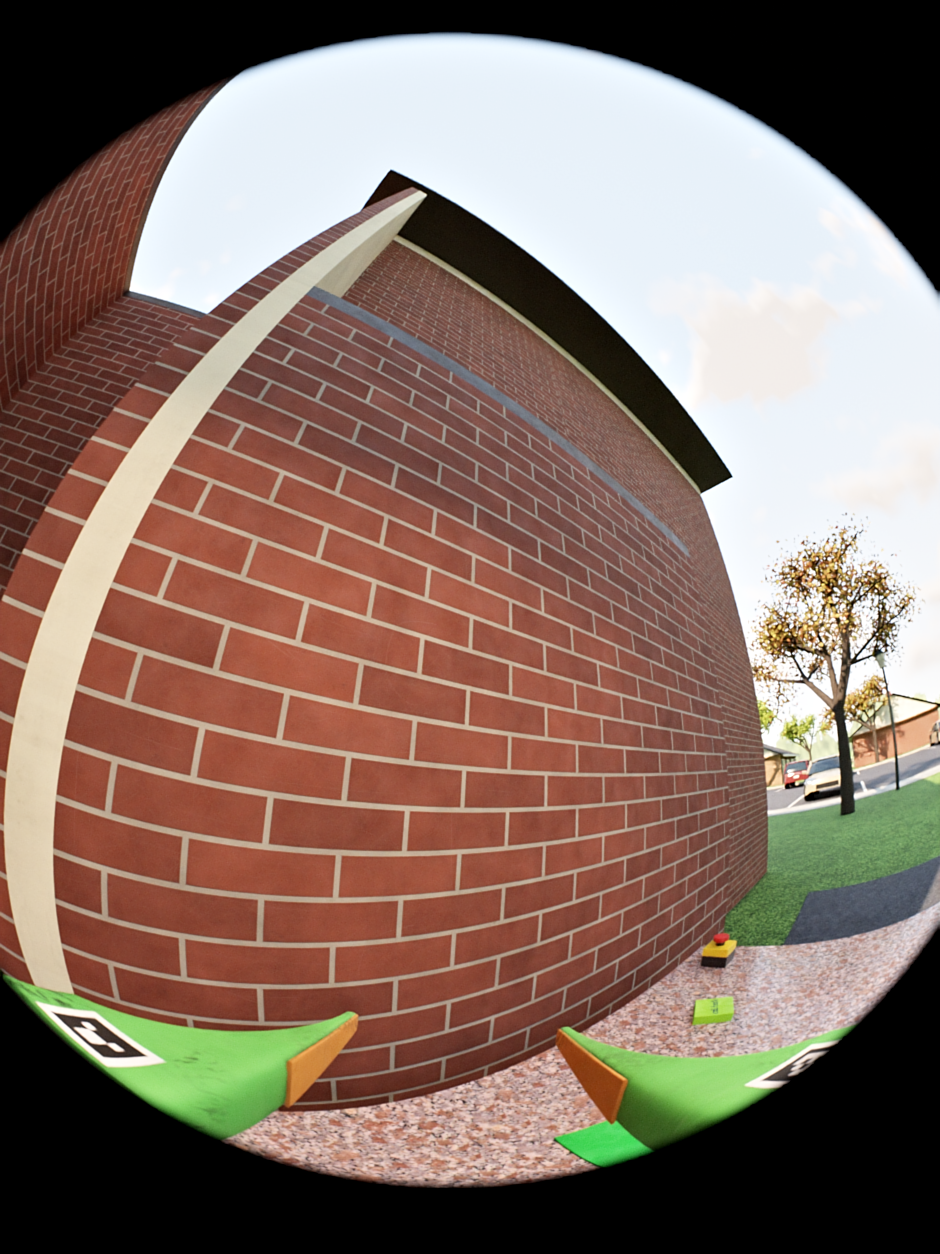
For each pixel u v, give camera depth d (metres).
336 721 0.545
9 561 0.830
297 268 0.842
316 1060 0.052
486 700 0.721
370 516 0.706
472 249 2.900
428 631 0.697
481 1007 0.472
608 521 1.317
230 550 0.530
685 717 1.218
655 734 1.054
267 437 0.626
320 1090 0.258
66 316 0.921
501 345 2.820
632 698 1.031
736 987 0.400
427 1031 0.406
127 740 0.367
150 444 0.488
